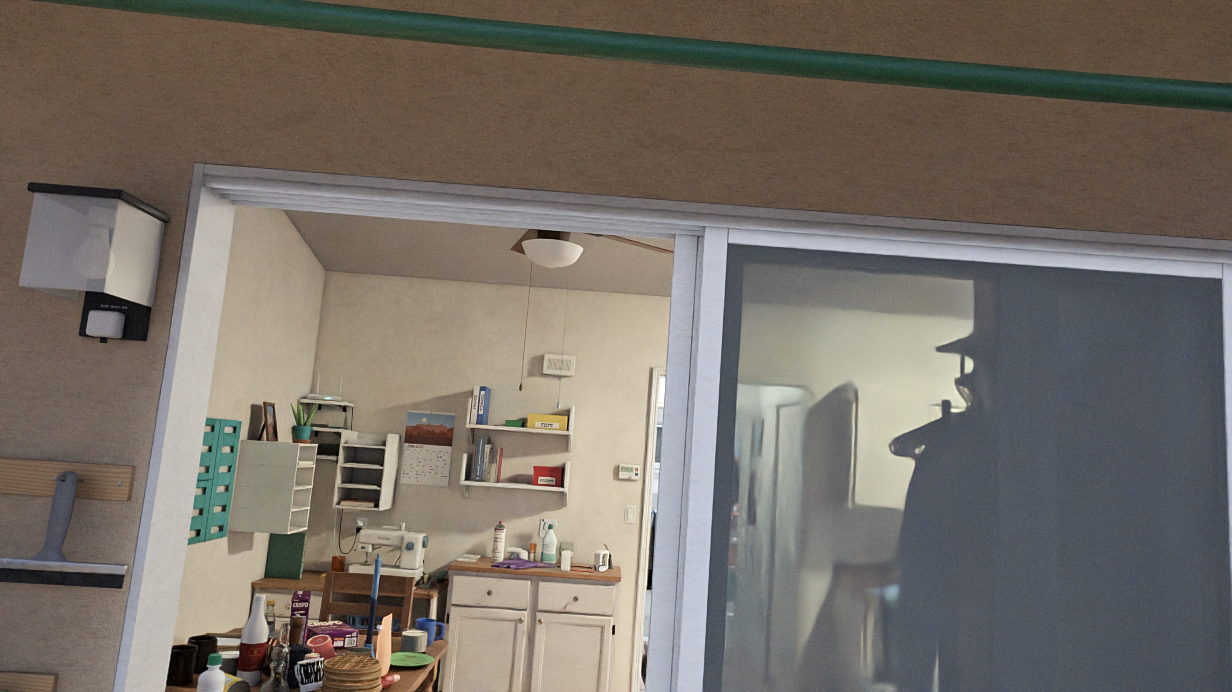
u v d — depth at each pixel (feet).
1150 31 5.291
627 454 17.105
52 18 5.164
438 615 15.607
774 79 5.204
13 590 4.712
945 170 5.145
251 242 13.939
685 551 4.877
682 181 5.105
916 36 5.259
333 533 16.784
